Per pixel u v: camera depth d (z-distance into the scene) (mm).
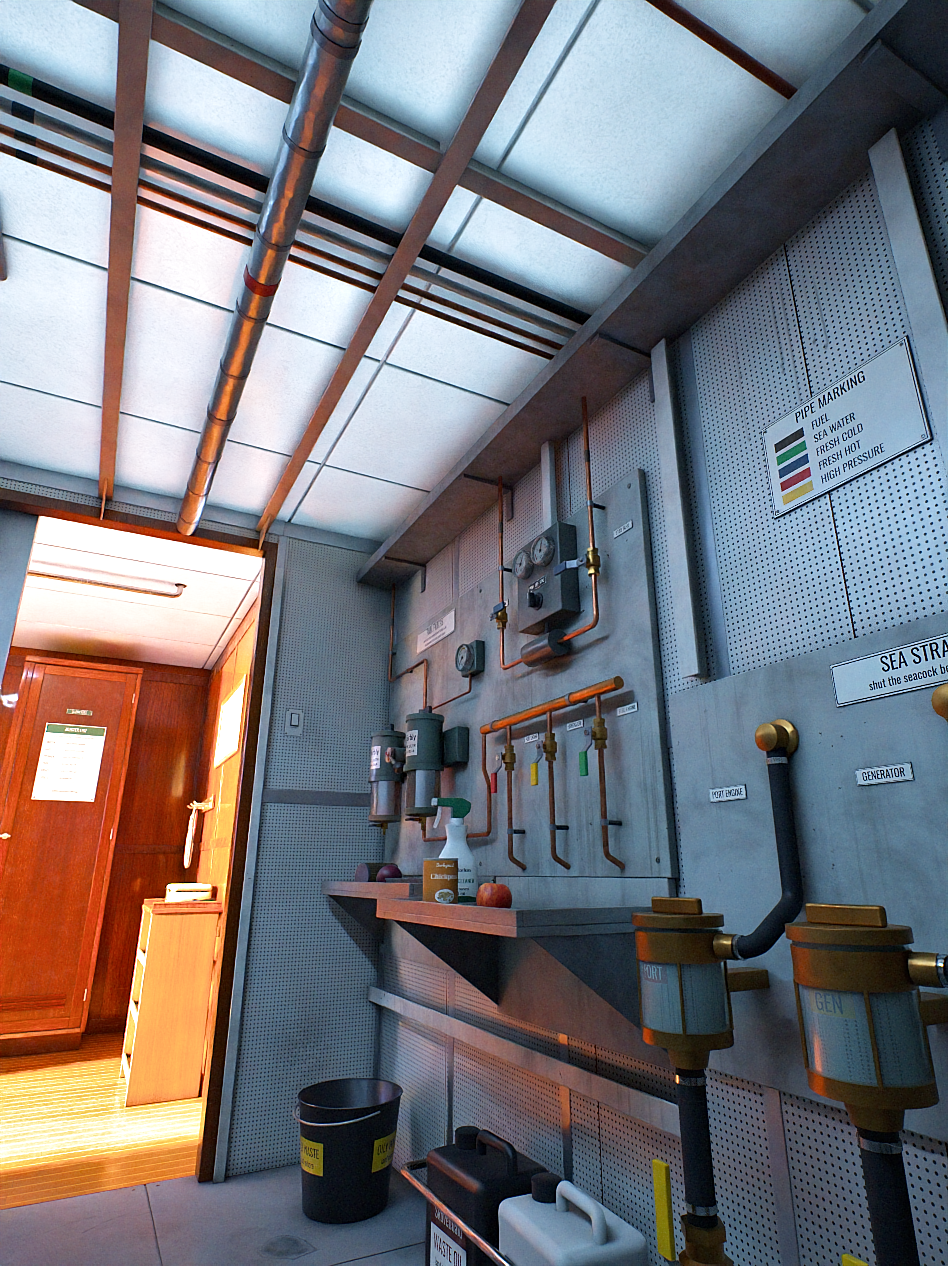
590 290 1607
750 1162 1043
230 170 1290
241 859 2253
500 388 1932
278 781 2381
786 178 1141
